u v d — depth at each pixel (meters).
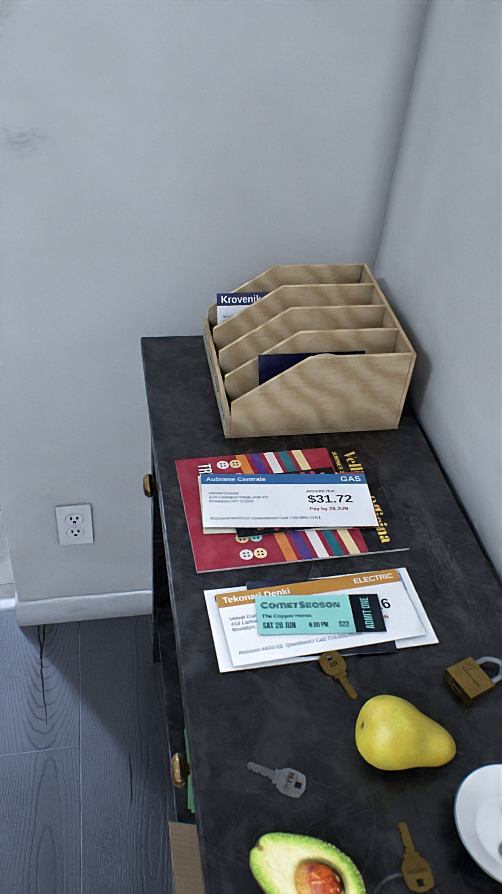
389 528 0.985
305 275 1.223
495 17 0.920
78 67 1.077
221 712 0.785
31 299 1.293
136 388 1.447
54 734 1.641
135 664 1.778
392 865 0.690
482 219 0.972
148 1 1.039
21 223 1.206
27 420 1.453
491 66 0.934
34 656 1.774
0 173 1.152
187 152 1.177
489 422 0.982
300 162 1.216
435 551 0.967
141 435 1.522
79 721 1.667
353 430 1.126
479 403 1.005
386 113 1.189
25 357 1.364
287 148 1.198
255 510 0.985
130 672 1.762
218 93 1.129
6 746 1.615
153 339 1.263
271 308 1.181
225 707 0.790
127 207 1.217
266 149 1.194
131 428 1.507
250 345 1.146
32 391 1.413
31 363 1.374
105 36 1.058
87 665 1.767
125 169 1.178
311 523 0.975
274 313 1.188
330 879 0.629
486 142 0.953
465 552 0.970
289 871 0.647
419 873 0.684
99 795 1.555
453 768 0.760
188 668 0.819
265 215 1.264
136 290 1.314
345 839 0.703
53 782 1.568
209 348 1.200
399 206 1.233
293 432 1.109
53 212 1.203
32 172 1.159
